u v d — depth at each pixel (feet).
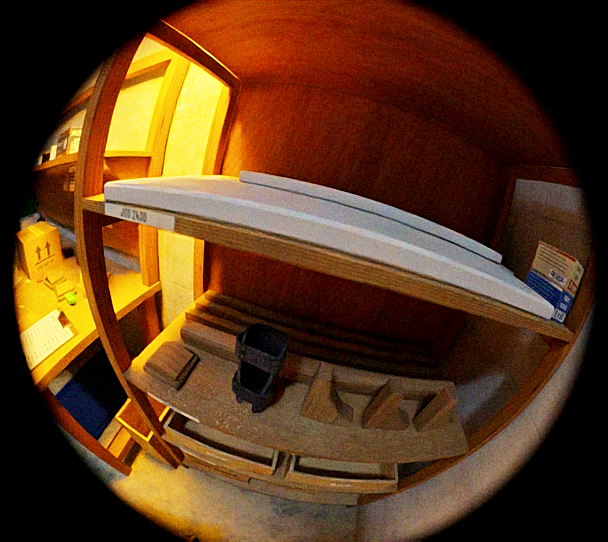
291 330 2.132
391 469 1.670
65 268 2.007
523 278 1.367
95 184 0.693
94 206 0.639
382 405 1.209
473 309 0.585
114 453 1.528
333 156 1.847
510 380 1.169
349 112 1.655
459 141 1.554
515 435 0.777
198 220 0.606
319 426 1.317
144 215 0.620
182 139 1.977
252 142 1.878
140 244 2.243
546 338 0.798
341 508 2.246
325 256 0.593
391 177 1.840
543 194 1.082
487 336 1.723
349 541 1.493
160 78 1.621
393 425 1.295
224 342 1.638
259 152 1.911
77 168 0.575
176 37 0.581
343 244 0.599
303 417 1.368
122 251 2.696
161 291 2.830
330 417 1.306
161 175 2.170
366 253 0.600
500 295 0.586
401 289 0.597
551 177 0.811
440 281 0.611
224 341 1.646
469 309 0.588
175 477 2.094
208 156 1.838
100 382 2.443
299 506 2.240
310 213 0.619
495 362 1.466
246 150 1.915
